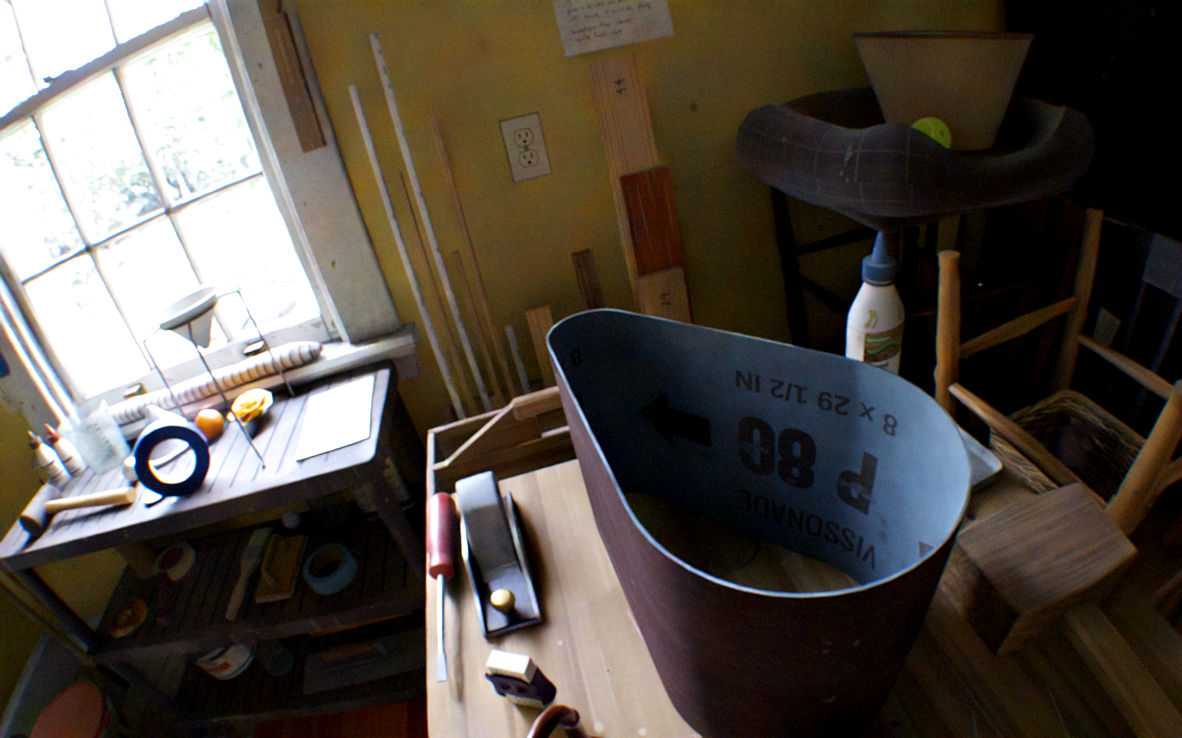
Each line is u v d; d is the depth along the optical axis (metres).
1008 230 1.087
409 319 1.053
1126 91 0.669
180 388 0.958
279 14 0.691
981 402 0.622
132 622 0.916
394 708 1.156
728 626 0.223
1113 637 0.253
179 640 0.893
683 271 1.007
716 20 0.884
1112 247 0.677
